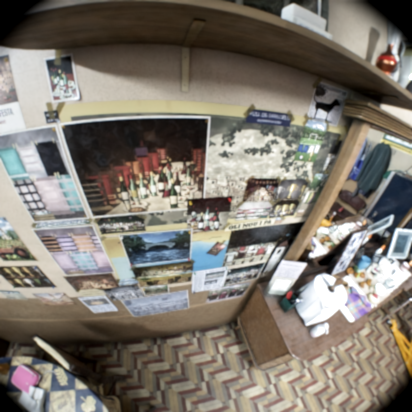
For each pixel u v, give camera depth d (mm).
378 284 960
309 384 1121
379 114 378
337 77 343
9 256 514
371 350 1273
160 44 290
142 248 648
